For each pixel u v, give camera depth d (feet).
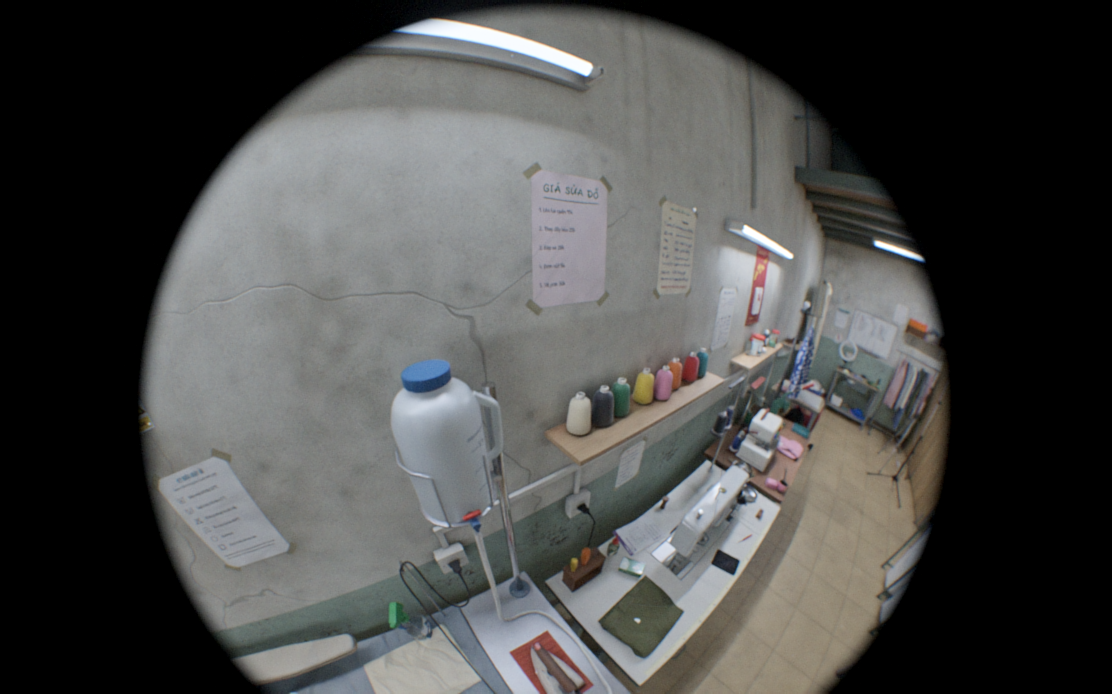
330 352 1.325
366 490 1.795
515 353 2.062
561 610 5.014
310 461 1.465
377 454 1.749
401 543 2.175
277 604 1.561
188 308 0.693
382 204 1.138
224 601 1.185
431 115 0.994
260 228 0.806
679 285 2.838
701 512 2.973
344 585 1.967
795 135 3.407
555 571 4.170
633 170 1.858
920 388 6.140
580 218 1.838
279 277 0.984
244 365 1.020
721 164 2.402
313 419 1.395
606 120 1.506
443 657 2.185
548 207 1.670
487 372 1.997
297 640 1.807
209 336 0.829
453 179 1.273
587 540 4.257
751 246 3.611
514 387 2.188
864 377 9.404
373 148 0.945
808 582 4.463
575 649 2.368
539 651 2.028
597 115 1.453
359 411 1.566
